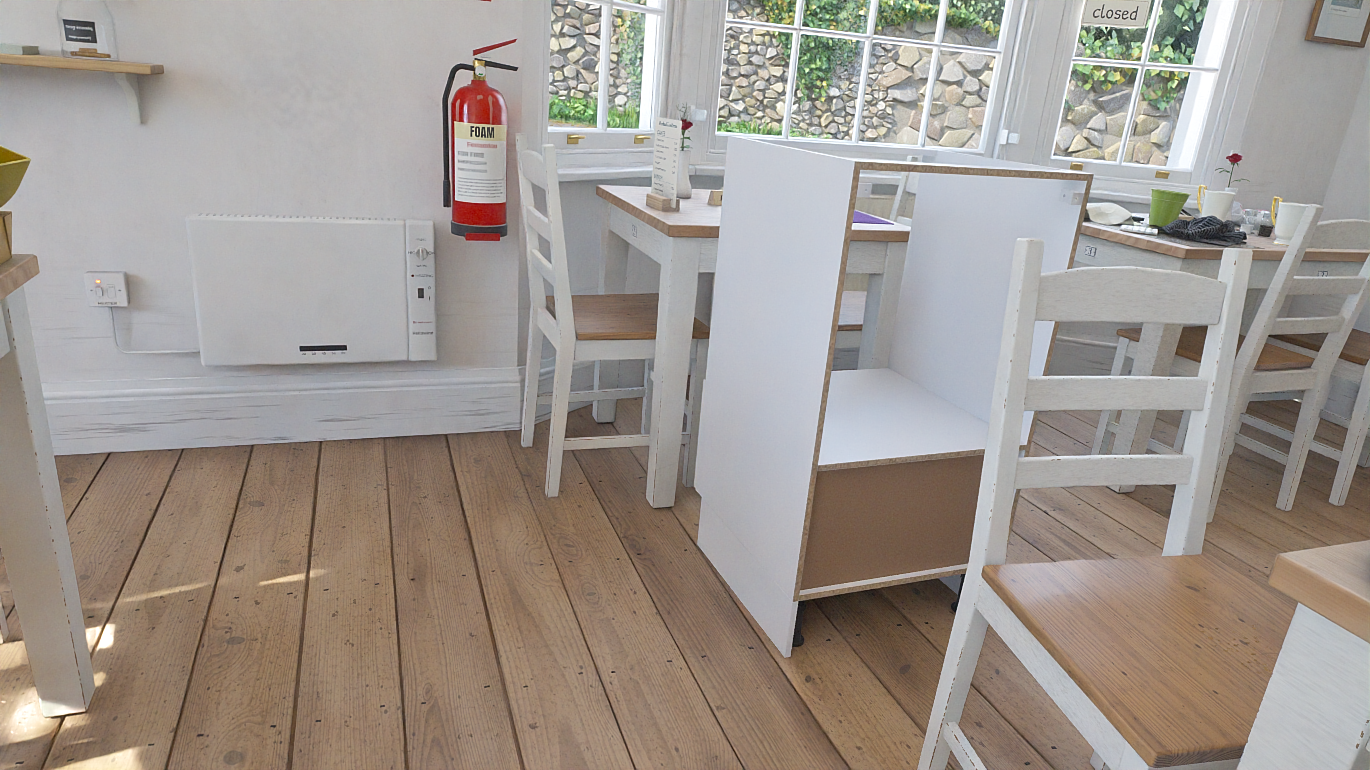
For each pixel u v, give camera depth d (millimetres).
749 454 1816
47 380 2232
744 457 1839
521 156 2275
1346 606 626
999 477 1199
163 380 2317
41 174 2079
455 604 1798
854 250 2208
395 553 1966
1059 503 2510
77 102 2054
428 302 2413
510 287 2556
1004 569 1206
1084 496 2572
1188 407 1259
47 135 2057
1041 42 3364
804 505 1610
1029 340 1165
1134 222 2761
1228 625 1117
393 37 2230
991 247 1830
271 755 1375
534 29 2352
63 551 1349
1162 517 2478
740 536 1879
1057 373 3725
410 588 1840
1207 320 1232
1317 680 665
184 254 2239
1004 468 1197
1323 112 3406
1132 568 1239
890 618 1881
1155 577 1220
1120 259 2566
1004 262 1797
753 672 1668
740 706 1573
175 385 2329
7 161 1174
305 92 2206
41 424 1282
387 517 2118
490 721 1485
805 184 1544
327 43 2186
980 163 1847
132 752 1356
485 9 2280
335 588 1817
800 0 3061
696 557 2058
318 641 1650
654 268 3089
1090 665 1010
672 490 2263
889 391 2019
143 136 2122
